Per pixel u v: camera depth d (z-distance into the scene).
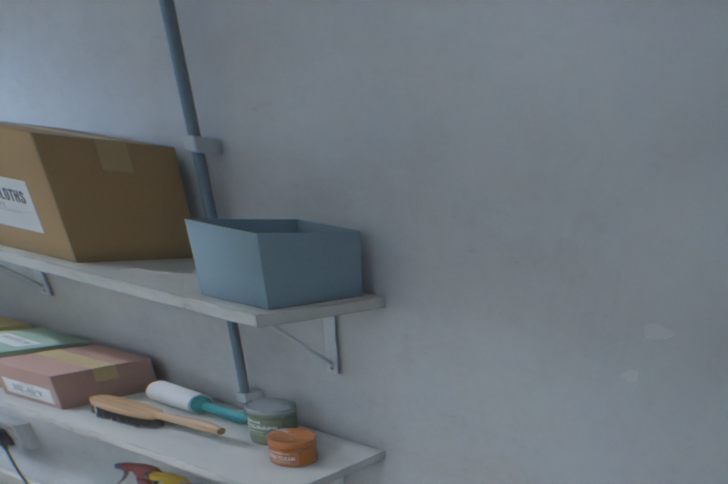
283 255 0.742
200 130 0.898
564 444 0.894
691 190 0.659
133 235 0.906
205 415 1.131
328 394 1.063
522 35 0.661
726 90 0.607
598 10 0.622
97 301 1.205
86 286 1.195
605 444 0.863
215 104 0.865
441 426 0.985
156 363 1.229
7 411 1.594
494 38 0.674
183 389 1.124
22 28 0.945
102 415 1.088
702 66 0.607
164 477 1.305
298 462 0.977
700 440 0.796
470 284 0.828
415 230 0.825
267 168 0.880
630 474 0.870
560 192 0.718
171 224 0.944
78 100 0.968
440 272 0.840
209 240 0.735
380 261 0.874
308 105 0.805
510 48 0.671
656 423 0.811
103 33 0.888
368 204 0.837
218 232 0.723
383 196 0.821
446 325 0.879
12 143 0.791
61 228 0.836
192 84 0.866
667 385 0.777
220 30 0.808
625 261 0.723
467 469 1.009
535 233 0.754
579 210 0.718
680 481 0.840
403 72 0.732
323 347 1.009
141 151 0.875
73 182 0.823
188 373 1.202
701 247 0.681
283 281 0.757
